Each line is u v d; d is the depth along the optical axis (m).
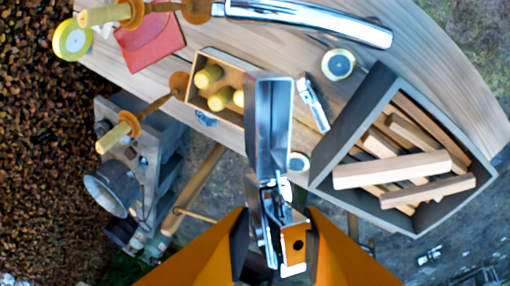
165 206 1.955
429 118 0.227
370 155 0.287
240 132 0.369
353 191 0.319
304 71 0.280
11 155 0.560
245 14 0.129
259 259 2.529
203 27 0.270
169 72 0.326
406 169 0.232
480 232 1.521
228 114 0.328
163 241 2.553
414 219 0.330
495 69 0.742
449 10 0.685
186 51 0.297
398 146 0.265
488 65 0.751
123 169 1.134
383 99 0.192
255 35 0.265
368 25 0.136
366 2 0.206
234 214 0.081
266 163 0.089
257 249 2.460
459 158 0.243
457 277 2.195
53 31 0.549
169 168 1.592
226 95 0.292
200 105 0.316
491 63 0.736
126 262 2.748
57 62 0.648
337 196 0.294
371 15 0.214
